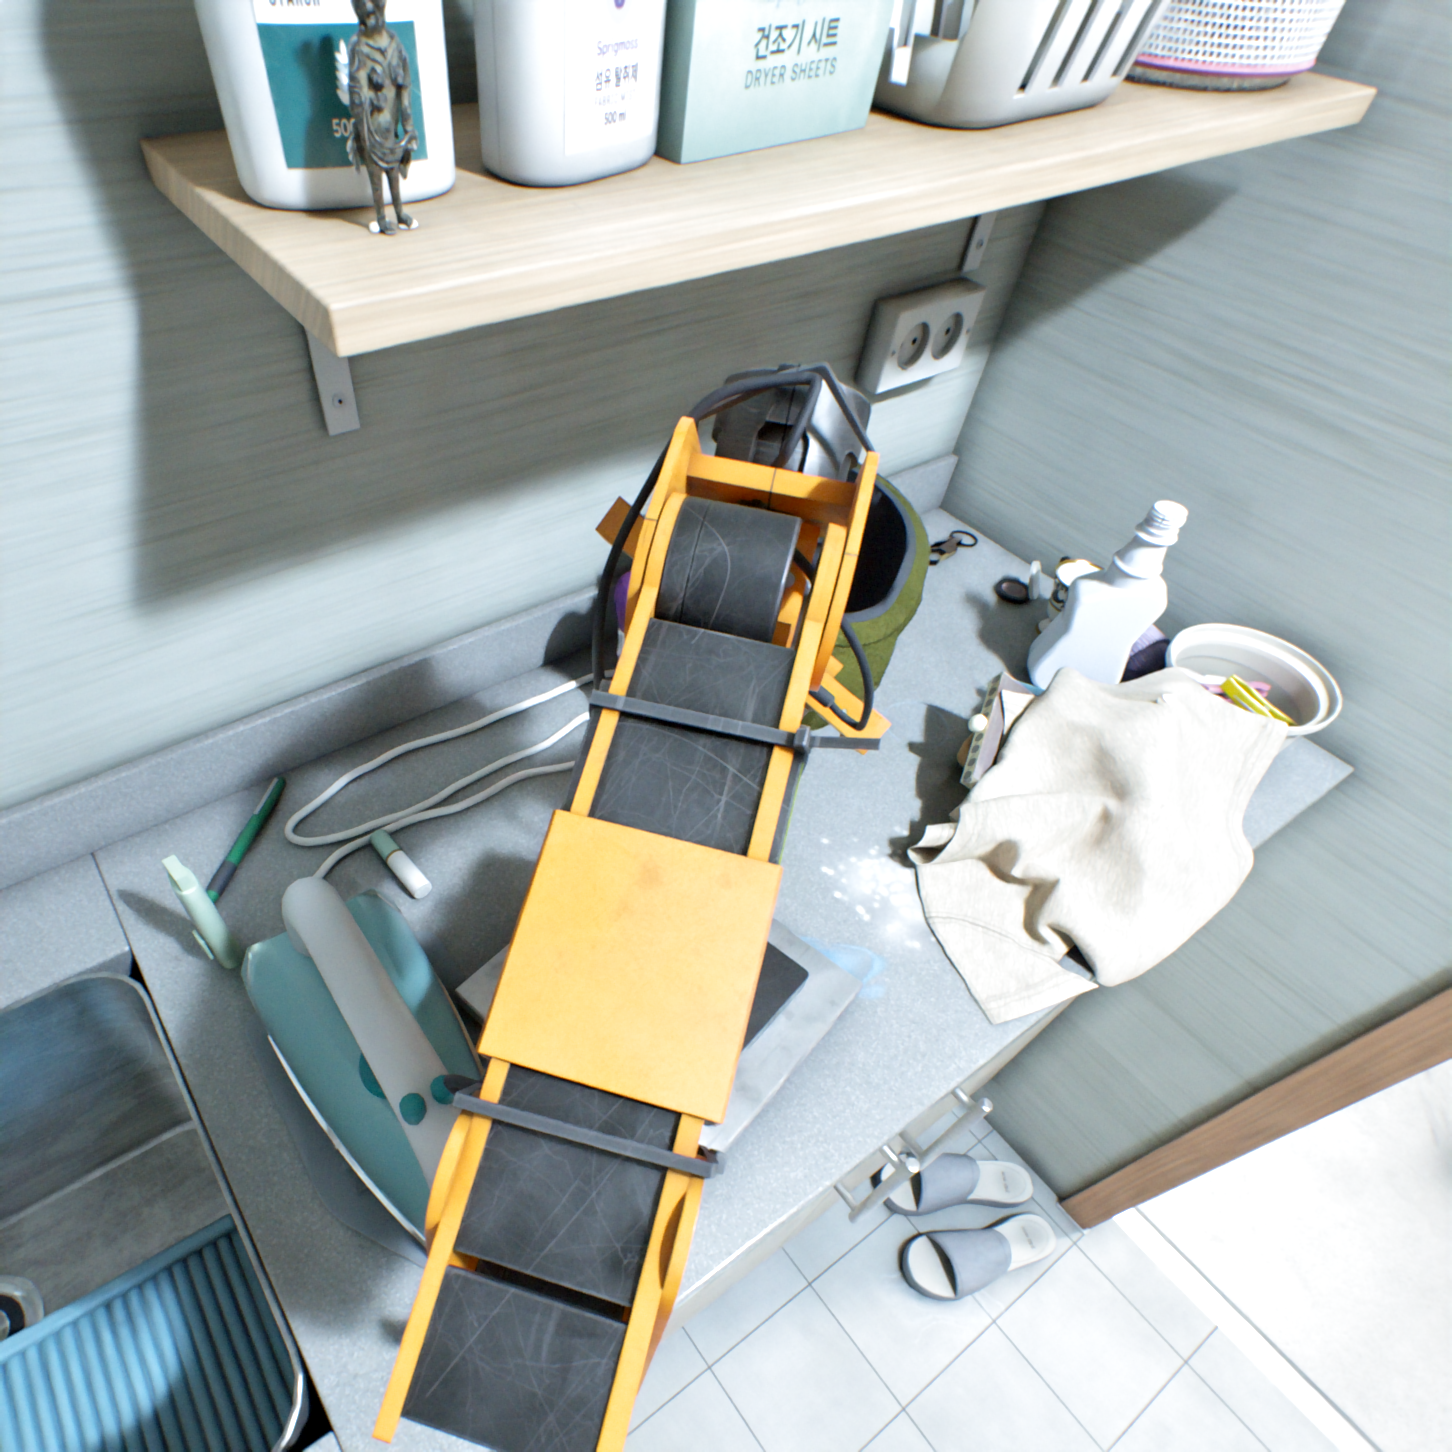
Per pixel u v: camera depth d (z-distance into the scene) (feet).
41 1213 2.317
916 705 2.558
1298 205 2.081
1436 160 1.872
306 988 1.601
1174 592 2.692
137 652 1.856
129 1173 2.391
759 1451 3.775
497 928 2.021
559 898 0.790
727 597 0.884
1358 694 2.408
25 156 1.242
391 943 1.680
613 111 1.211
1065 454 2.783
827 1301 4.154
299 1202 1.630
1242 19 1.962
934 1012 1.937
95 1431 1.999
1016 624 2.825
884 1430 3.842
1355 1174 4.652
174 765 2.063
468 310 1.049
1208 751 2.194
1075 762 2.140
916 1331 4.091
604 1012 0.755
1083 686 2.222
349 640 2.163
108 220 1.339
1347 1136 4.780
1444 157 1.861
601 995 0.760
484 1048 0.750
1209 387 2.381
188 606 1.851
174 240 1.402
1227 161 2.152
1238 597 2.549
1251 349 2.270
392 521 1.997
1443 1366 4.112
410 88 1.016
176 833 2.148
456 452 1.968
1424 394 2.043
